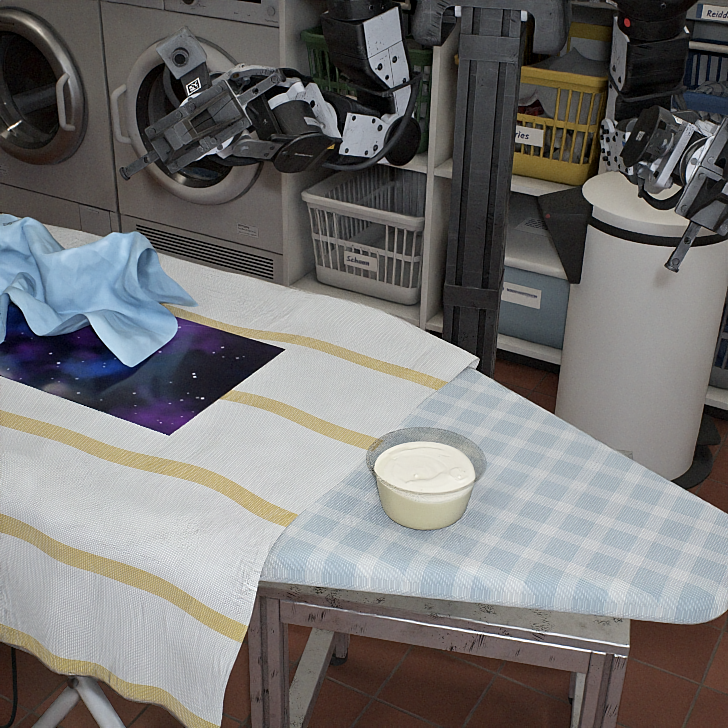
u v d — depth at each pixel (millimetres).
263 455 826
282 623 1367
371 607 1292
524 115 2508
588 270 2158
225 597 719
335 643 1748
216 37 2852
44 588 787
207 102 963
